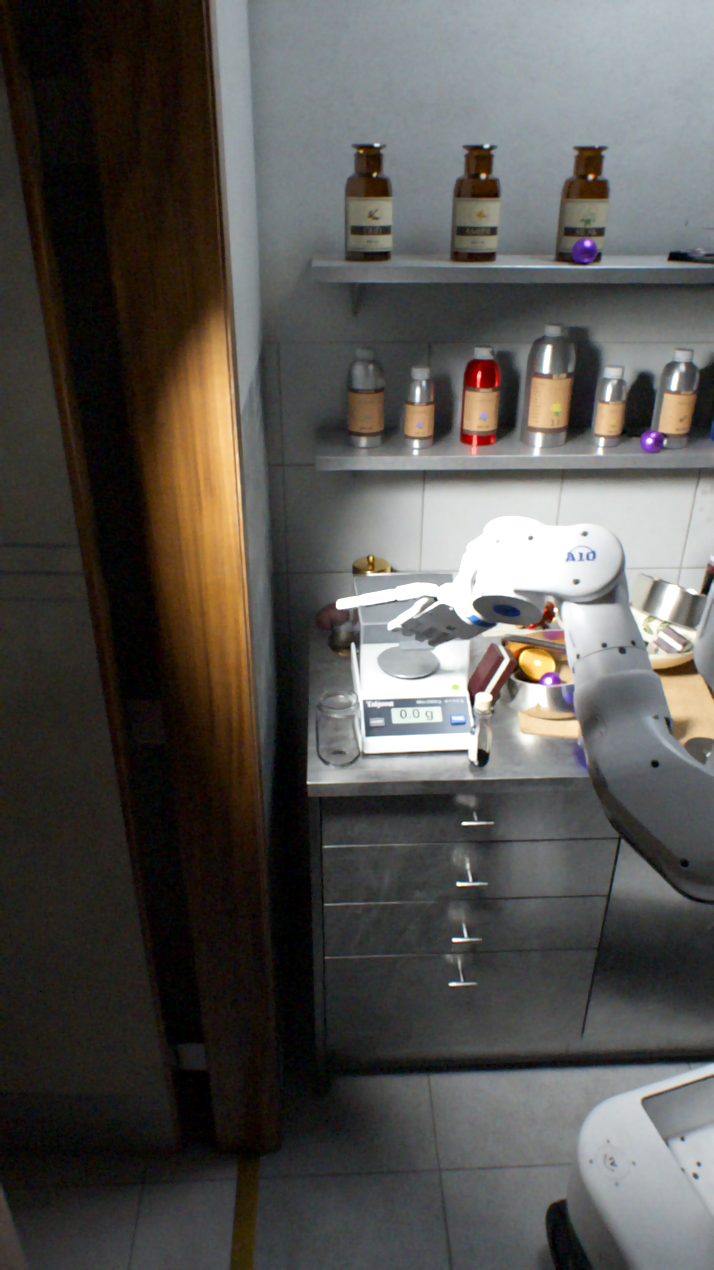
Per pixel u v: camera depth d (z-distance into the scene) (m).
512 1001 1.787
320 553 1.922
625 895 1.657
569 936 1.704
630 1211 1.345
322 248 1.628
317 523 1.888
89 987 1.552
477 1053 1.962
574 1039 1.854
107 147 0.928
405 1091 1.917
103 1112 1.724
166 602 1.187
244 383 1.281
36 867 1.417
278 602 1.975
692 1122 1.612
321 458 1.609
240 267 1.245
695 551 1.963
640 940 1.718
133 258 0.981
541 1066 1.973
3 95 0.903
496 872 1.614
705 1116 1.617
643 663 0.822
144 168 0.939
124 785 1.331
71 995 1.563
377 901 1.635
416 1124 1.852
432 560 1.943
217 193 0.959
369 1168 1.770
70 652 1.221
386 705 1.543
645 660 0.827
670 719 0.794
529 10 1.467
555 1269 1.611
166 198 0.954
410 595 1.015
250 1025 1.607
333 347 1.714
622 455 1.634
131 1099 1.702
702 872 0.694
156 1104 1.707
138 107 0.912
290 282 1.653
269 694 1.732
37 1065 1.660
